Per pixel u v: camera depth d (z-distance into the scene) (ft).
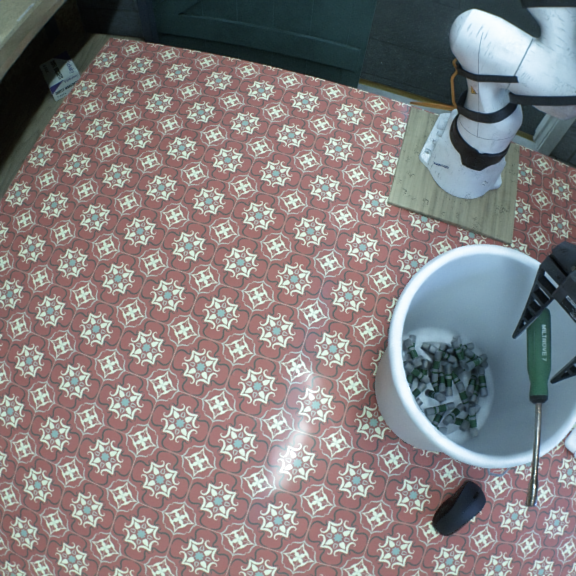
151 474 2.584
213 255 3.065
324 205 3.220
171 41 6.585
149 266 3.022
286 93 3.556
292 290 3.003
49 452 2.585
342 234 3.151
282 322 2.930
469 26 2.226
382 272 3.069
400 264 3.093
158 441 2.653
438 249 3.143
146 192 3.209
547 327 1.595
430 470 2.648
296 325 2.927
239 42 6.247
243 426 2.706
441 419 2.735
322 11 5.465
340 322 2.944
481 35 2.206
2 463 2.532
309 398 2.777
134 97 3.507
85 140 3.353
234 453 2.651
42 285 2.948
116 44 3.730
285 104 3.516
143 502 2.524
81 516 2.465
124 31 6.732
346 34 5.708
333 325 2.936
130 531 2.458
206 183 3.247
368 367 2.853
